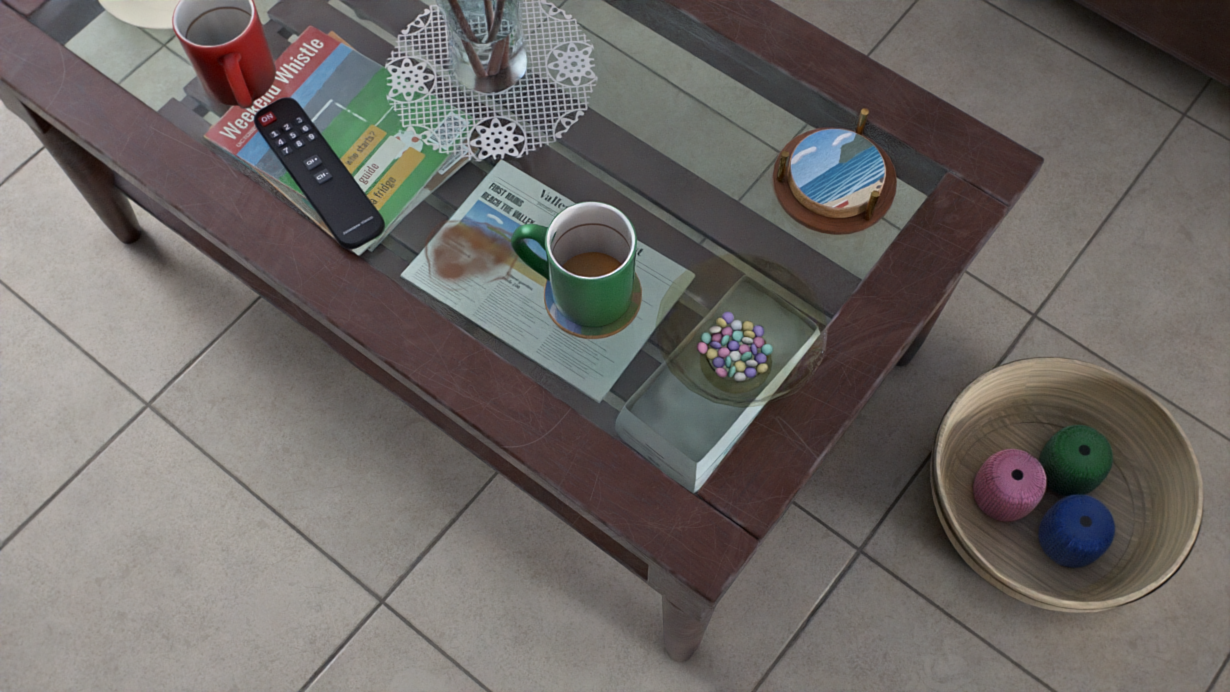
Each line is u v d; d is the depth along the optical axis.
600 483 1.157
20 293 1.732
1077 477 1.533
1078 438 1.548
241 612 1.547
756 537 1.138
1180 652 1.518
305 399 1.664
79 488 1.615
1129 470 1.594
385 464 1.625
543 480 1.163
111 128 1.323
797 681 1.508
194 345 1.697
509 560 1.572
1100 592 1.518
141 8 1.377
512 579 1.562
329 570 1.568
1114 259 1.741
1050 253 1.746
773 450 1.169
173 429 1.648
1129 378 1.667
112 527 1.593
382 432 1.644
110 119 1.327
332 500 1.606
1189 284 1.724
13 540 1.587
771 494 1.151
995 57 1.884
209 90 1.316
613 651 1.524
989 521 1.580
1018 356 1.681
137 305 1.723
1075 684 1.504
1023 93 1.857
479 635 1.533
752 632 1.532
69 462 1.630
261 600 1.553
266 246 1.263
